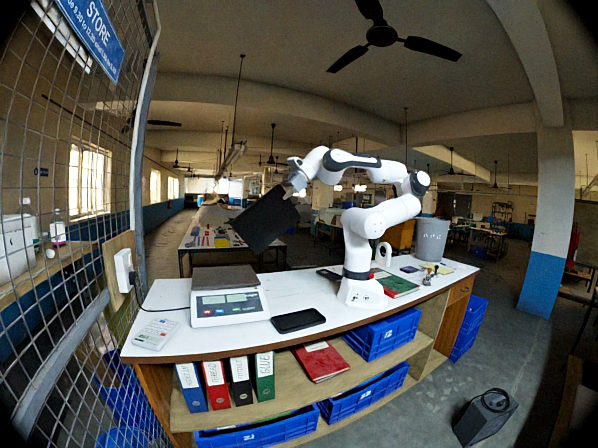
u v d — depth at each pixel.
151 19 1.158
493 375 1.067
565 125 1.250
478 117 2.511
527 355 1.120
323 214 5.109
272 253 4.773
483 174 6.361
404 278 1.094
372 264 1.347
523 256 4.650
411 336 1.112
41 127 1.121
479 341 1.544
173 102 2.334
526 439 0.412
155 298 0.712
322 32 1.613
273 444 0.725
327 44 1.806
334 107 3.307
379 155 7.401
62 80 1.227
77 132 1.857
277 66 2.302
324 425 0.865
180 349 0.472
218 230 2.794
